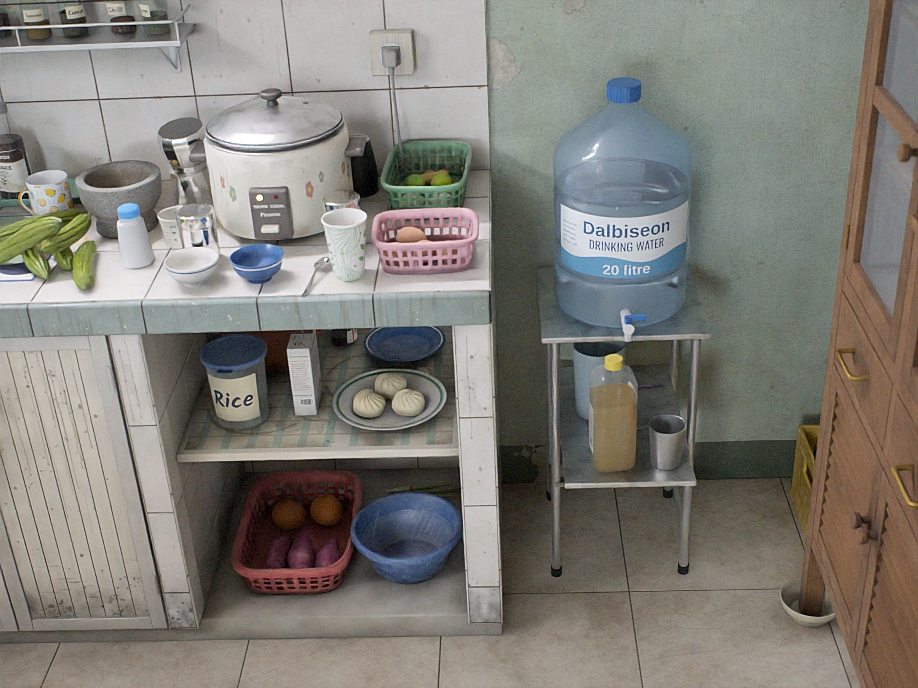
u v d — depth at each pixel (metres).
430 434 2.411
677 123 2.557
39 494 2.370
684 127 2.561
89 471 2.340
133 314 2.146
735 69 2.498
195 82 2.528
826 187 2.620
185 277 2.149
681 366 2.845
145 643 2.589
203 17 2.462
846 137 2.564
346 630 2.564
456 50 2.483
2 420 2.287
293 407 2.518
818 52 2.477
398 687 2.448
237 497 2.915
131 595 2.494
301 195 2.269
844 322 2.170
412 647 2.544
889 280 1.947
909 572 1.860
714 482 2.987
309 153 2.242
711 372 2.852
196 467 2.548
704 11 2.442
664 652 2.500
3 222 2.465
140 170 2.426
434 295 2.117
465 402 2.245
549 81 2.519
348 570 2.671
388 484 2.936
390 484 2.936
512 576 2.722
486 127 2.562
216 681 2.484
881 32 1.915
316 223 2.309
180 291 2.171
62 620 2.523
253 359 2.384
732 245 2.691
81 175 2.379
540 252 2.710
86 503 2.378
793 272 2.720
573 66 2.502
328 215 2.166
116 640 2.592
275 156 2.224
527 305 2.776
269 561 2.635
